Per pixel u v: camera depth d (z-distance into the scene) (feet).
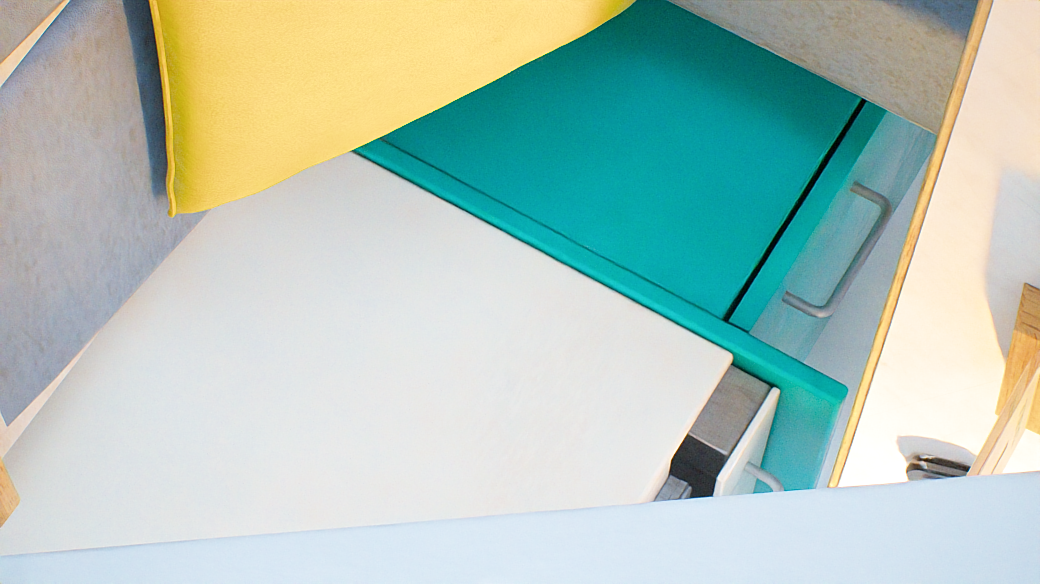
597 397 4.730
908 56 4.517
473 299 4.834
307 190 4.953
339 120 4.032
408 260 4.875
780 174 4.994
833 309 5.004
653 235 4.916
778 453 5.060
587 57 5.131
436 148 5.010
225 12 3.631
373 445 4.669
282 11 3.651
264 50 3.749
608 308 4.829
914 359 3.534
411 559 0.178
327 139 4.102
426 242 4.897
